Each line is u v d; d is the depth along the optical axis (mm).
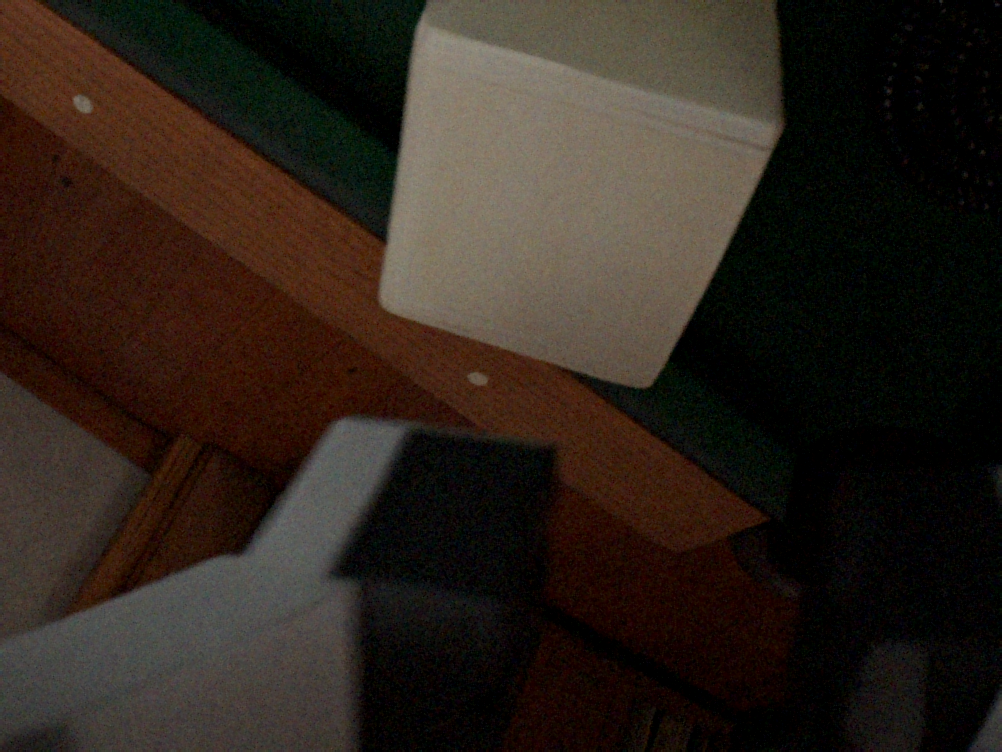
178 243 1908
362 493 52
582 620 2146
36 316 2385
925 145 299
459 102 163
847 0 298
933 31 274
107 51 442
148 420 2463
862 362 388
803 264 376
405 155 177
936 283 341
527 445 54
